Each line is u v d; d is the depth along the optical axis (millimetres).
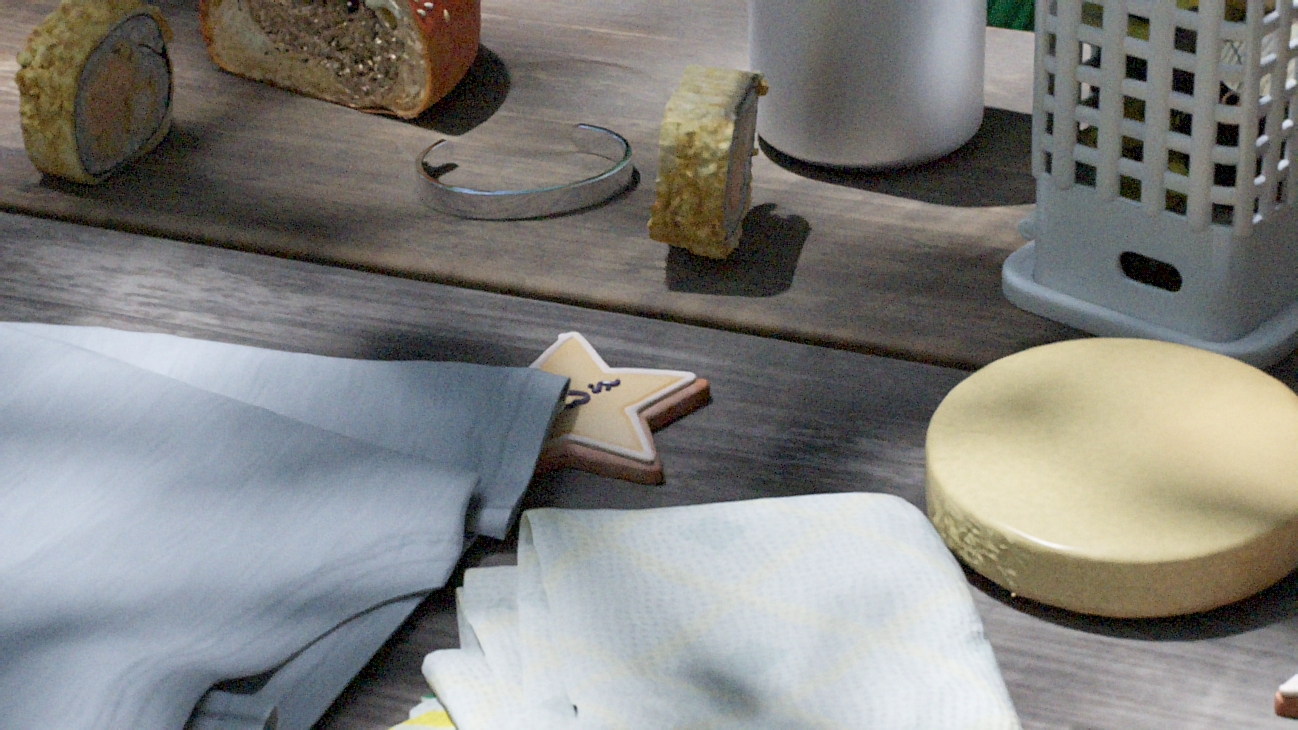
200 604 719
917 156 908
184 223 898
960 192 905
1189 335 818
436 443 774
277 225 896
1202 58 781
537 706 652
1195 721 685
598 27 1012
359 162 930
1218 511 717
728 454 785
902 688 648
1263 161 800
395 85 949
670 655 673
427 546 735
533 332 841
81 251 887
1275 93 790
